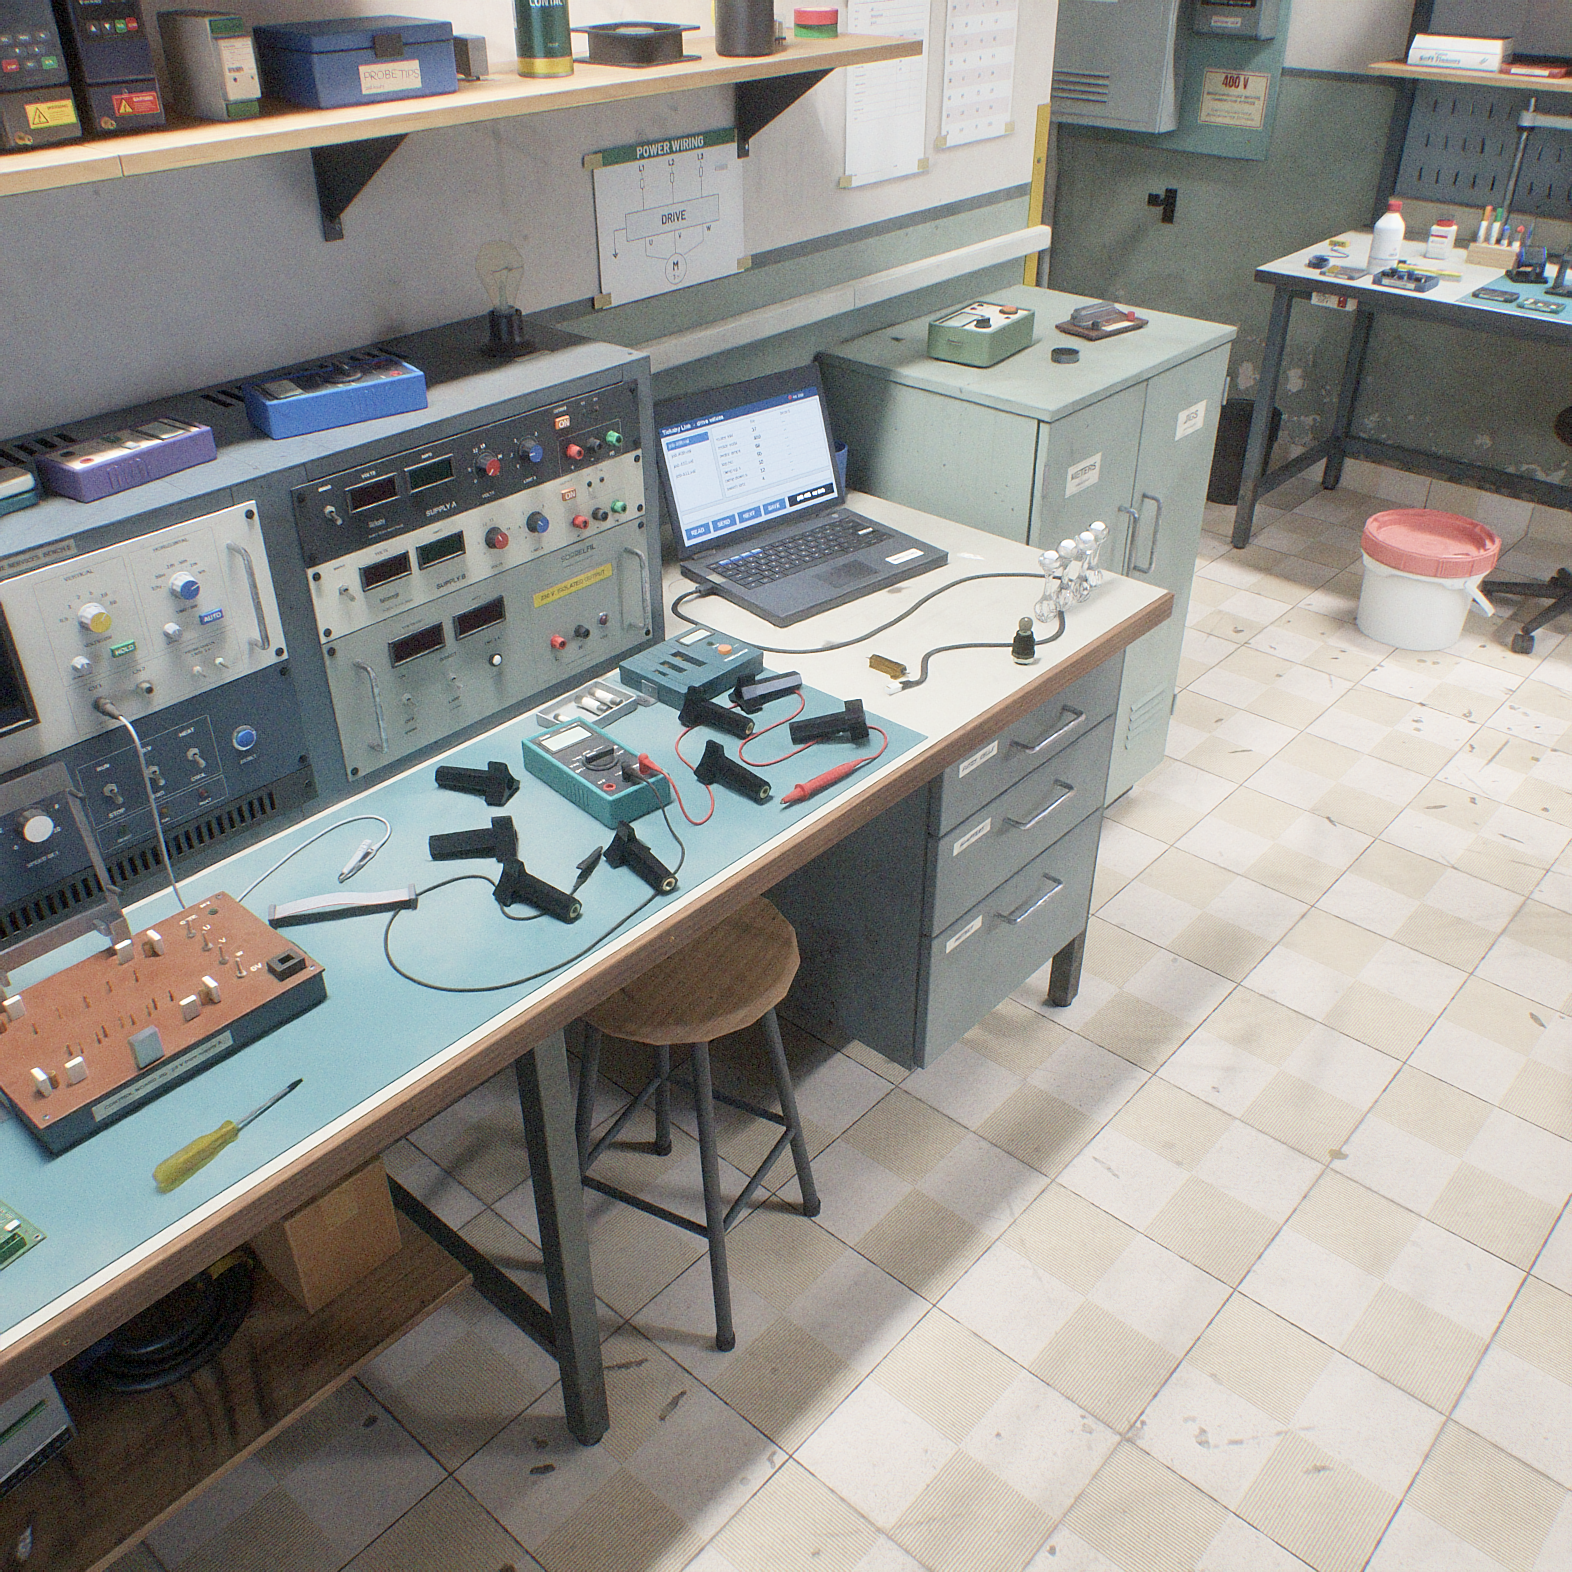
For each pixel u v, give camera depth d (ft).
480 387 5.468
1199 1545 5.712
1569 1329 6.535
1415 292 11.651
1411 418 14.375
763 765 5.647
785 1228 7.043
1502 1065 7.958
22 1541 5.109
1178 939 8.891
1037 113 8.844
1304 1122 7.611
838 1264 6.862
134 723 4.687
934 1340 6.510
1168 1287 6.743
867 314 8.326
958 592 6.976
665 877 4.928
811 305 7.775
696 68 5.704
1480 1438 6.089
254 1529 5.779
